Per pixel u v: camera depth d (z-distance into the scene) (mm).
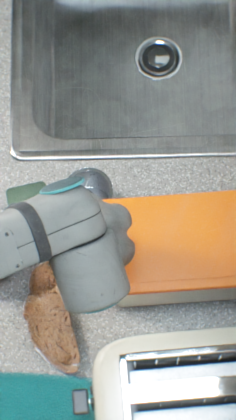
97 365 1228
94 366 1239
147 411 1270
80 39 1774
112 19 1786
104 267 1023
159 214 1347
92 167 1511
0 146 1526
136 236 1337
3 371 1412
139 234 1338
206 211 1347
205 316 1431
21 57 1573
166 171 1506
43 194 1023
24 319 1436
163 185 1499
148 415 1268
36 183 1471
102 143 1521
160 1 1796
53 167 1513
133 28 1779
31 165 1515
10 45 1583
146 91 1738
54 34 1779
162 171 1506
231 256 1325
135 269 1322
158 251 1330
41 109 1624
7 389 1400
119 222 1184
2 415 1389
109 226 1167
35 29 1601
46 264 1448
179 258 1326
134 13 1789
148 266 1323
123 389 1210
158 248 1331
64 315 1419
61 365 1399
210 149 1512
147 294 1350
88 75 1751
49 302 1428
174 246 1331
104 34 1777
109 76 1749
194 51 1761
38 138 1527
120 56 1761
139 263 1325
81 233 1016
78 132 1715
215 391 1206
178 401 1229
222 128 1711
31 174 1510
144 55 1760
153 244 1333
